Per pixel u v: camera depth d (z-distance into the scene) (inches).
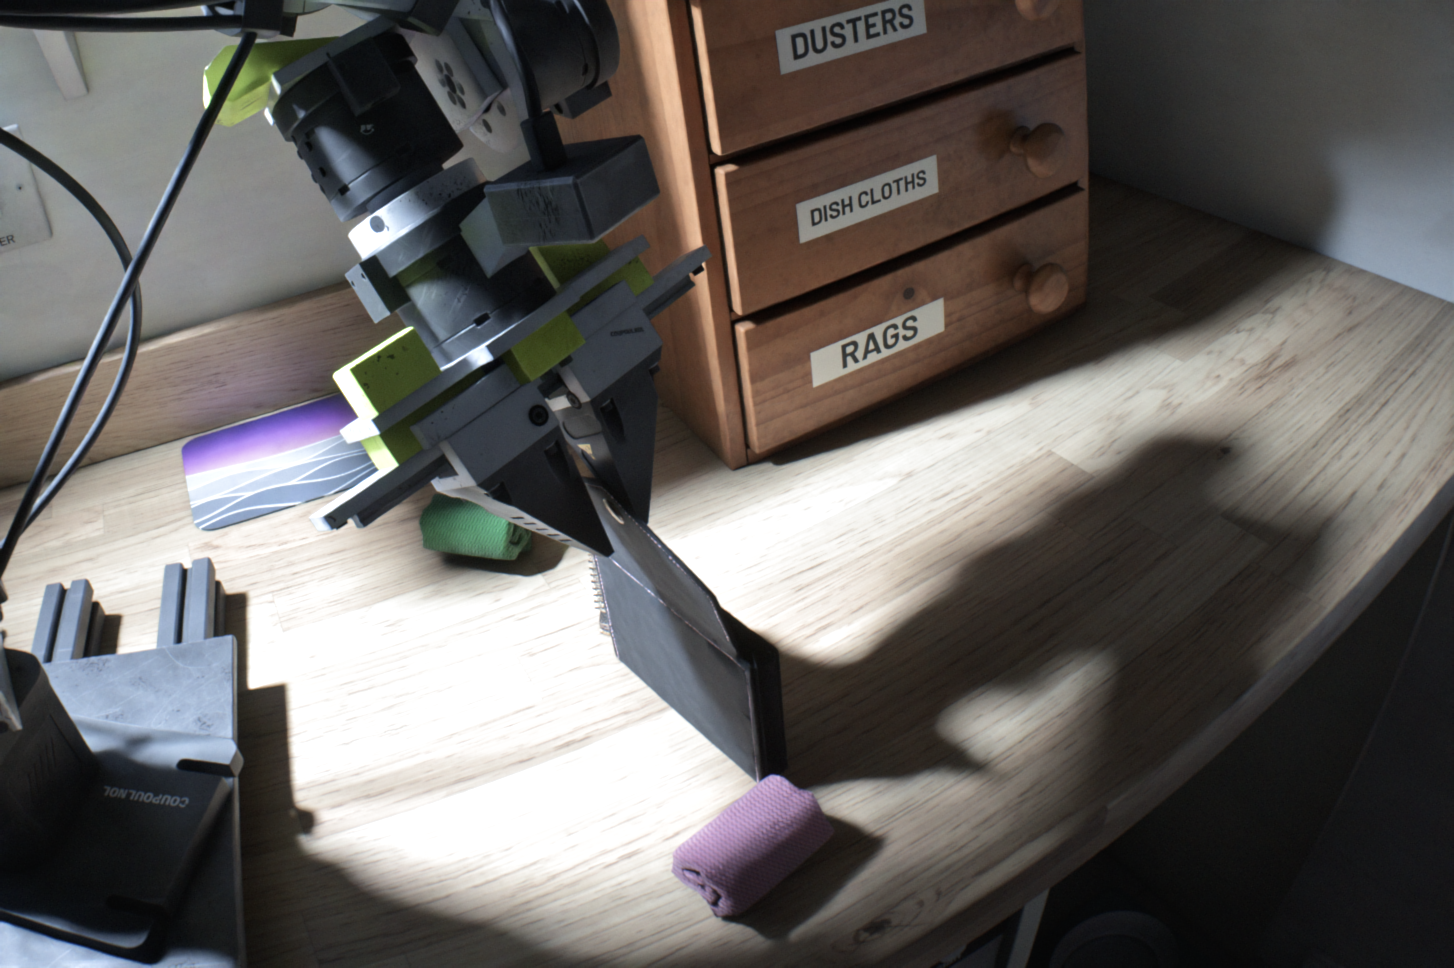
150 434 30.62
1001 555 20.55
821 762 16.50
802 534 22.83
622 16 24.82
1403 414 20.11
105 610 23.27
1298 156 28.48
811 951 12.66
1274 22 28.32
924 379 26.66
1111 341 27.08
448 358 16.19
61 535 26.52
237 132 30.80
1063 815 13.85
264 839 16.28
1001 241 26.60
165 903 13.07
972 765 15.52
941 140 25.17
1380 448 19.40
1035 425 24.54
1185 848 35.50
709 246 24.00
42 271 29.27
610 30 17.95
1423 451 18.67
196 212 30.76
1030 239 26.99
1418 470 18.19
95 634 21.85
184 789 15.54
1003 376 26.89
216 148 30.65
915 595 20.11
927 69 24.59
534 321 16.08
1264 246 29.45
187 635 20.64
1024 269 26.95
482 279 16.10
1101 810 13.67
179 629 21.02
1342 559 16.86
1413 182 24.39
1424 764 23.93
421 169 16.76
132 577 24.54
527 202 14.57
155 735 16.88
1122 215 33.83
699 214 23.74
